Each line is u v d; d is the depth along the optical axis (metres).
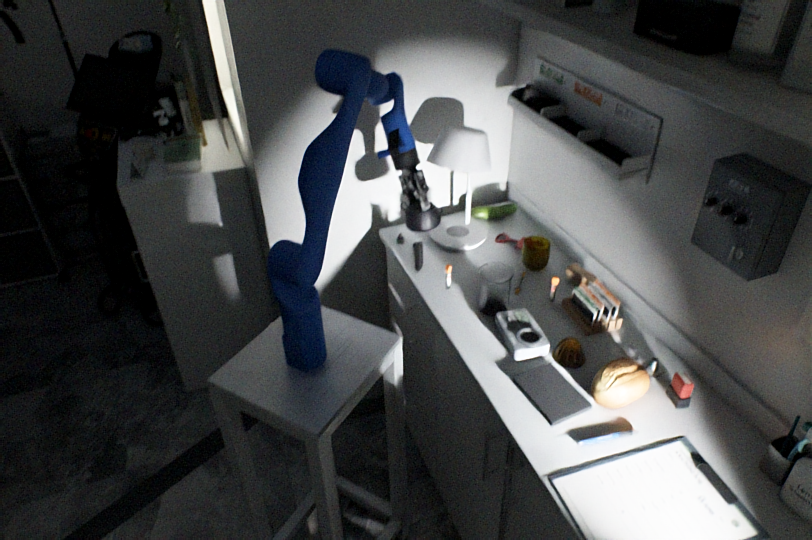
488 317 1.591
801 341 1.148
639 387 1.304
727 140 1.205
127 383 2.654
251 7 1.527
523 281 1.718
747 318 1.257
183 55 3.246
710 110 1.228
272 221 1.868
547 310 1.611
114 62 2.601
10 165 2.955
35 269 3.258
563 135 1.576
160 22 3.125
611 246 1.636
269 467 2.281
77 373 2.710
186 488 2.216
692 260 1.367
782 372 1.204
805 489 1.084
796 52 0.891
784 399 1.215
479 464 1.592
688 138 1.299
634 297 1.568
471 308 1.623
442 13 1.714
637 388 1.301
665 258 1.448
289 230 1.907
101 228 2.751
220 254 2.306
